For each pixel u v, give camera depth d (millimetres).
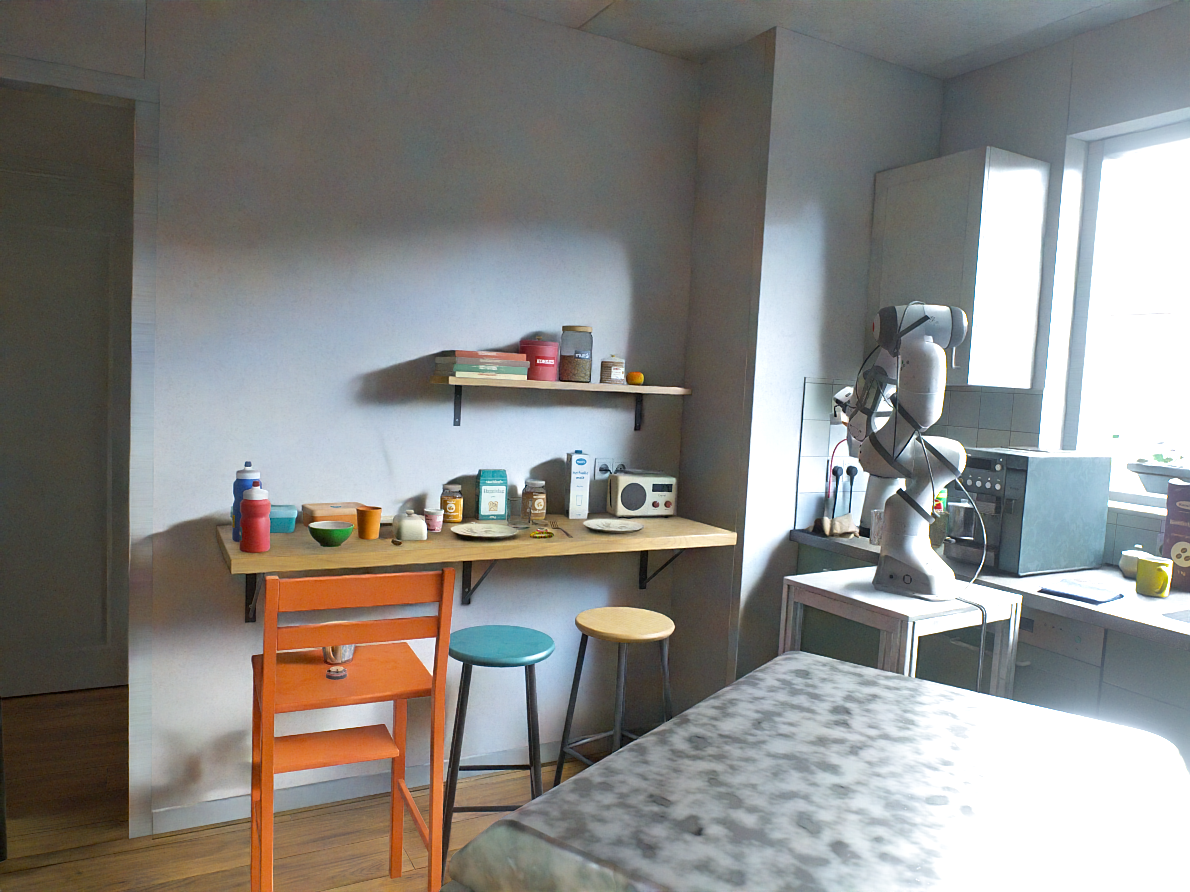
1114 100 2590
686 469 3193
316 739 2251
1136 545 2422
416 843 2490
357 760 2166
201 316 2400
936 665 2468
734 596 2928
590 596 3099
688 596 3173
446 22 2657
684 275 3170
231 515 2344
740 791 889
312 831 2523
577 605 3076
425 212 2681
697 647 3119
